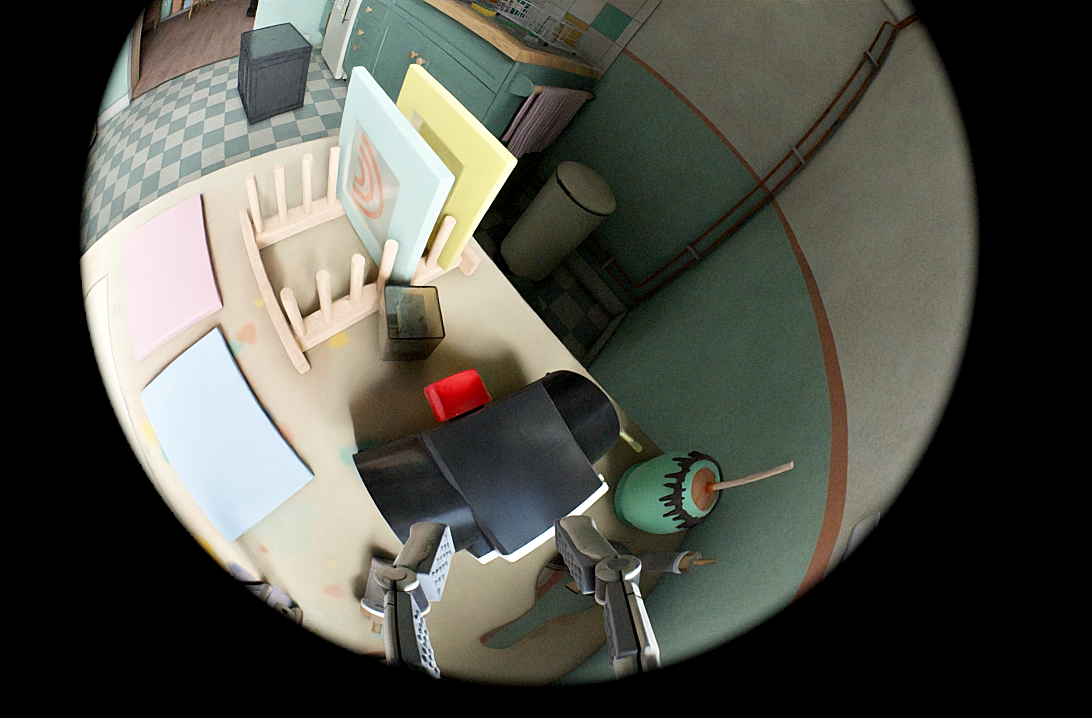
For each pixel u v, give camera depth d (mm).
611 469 213
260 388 122
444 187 139
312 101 1447
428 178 139
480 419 129
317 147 263
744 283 682
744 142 971
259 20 1145
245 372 120
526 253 1361
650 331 1024
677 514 135
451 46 963
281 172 154
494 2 1311
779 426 228
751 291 612
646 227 1374
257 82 942
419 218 155
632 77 1163
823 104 672
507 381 229
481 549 89
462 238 217
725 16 797
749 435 264
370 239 207
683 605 71
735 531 136
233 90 1093
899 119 229
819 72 627
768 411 271
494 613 78
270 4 1113
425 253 265
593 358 1257
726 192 1090
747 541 109
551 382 183
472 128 176
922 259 110
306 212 203
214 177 167
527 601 94
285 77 1099
